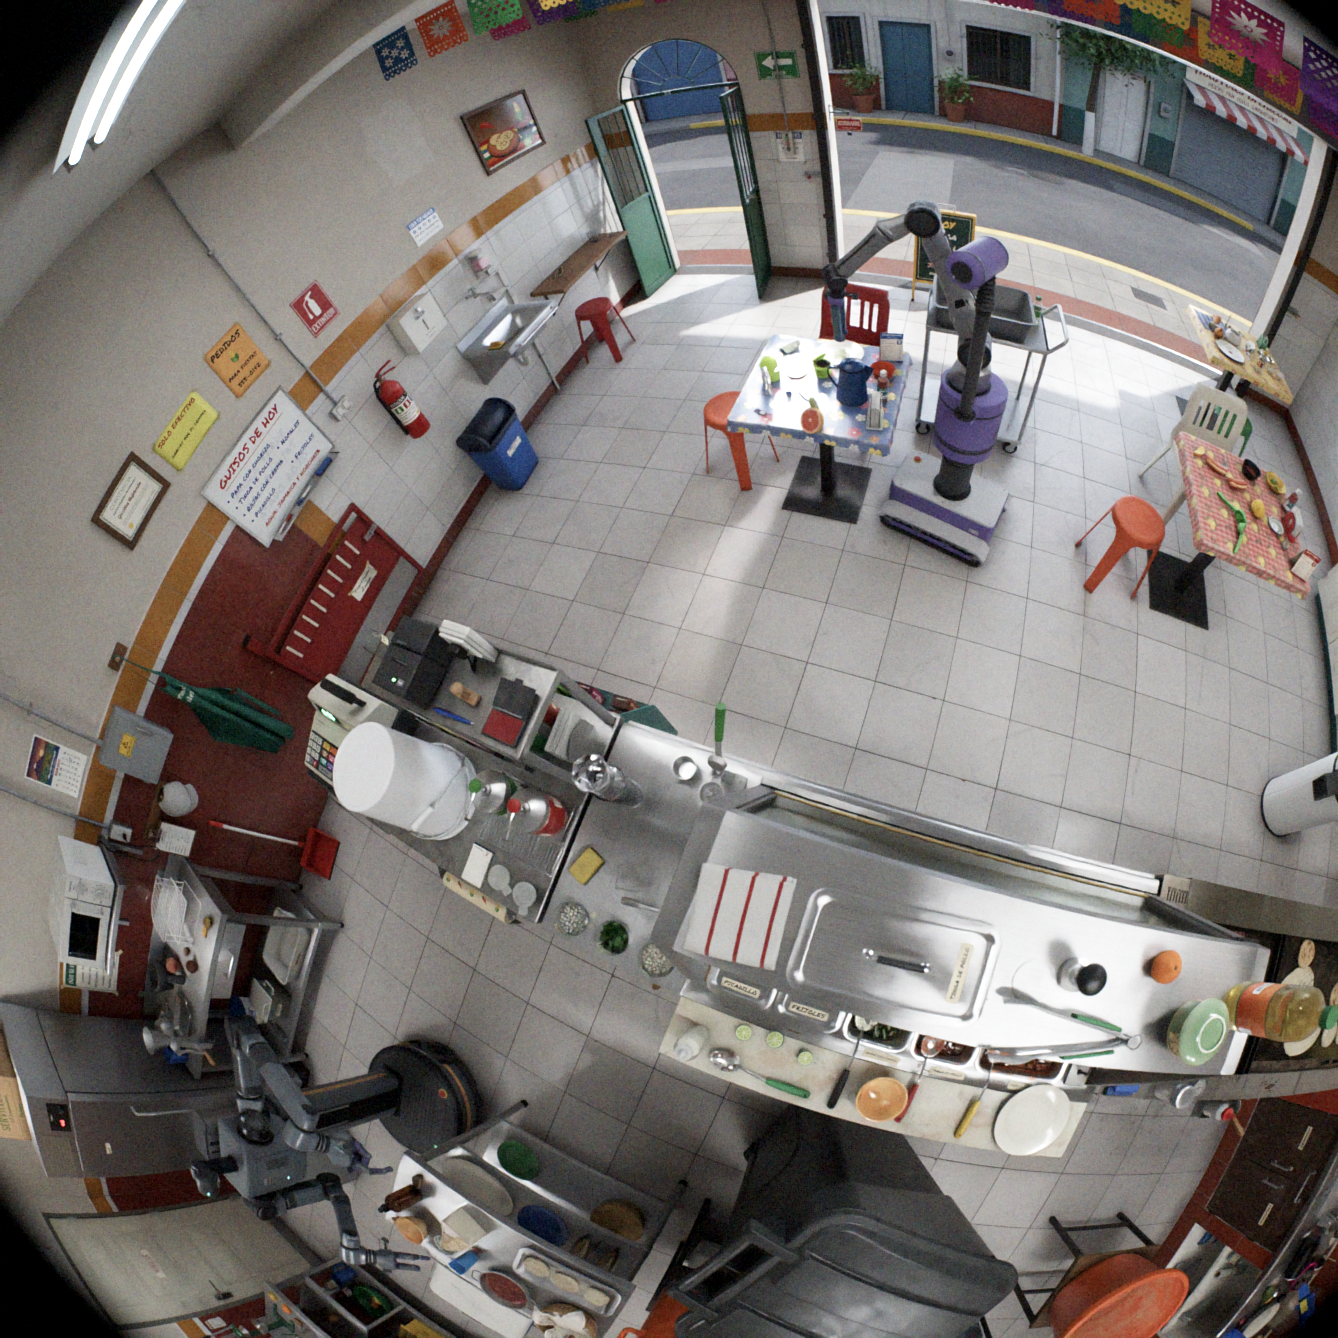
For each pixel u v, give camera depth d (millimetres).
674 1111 1809
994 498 2354
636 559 2904
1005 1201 1320
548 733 1572
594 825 1437
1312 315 1537
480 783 1315
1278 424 2413
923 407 2778
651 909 1302
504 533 3204
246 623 2027
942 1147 1525
